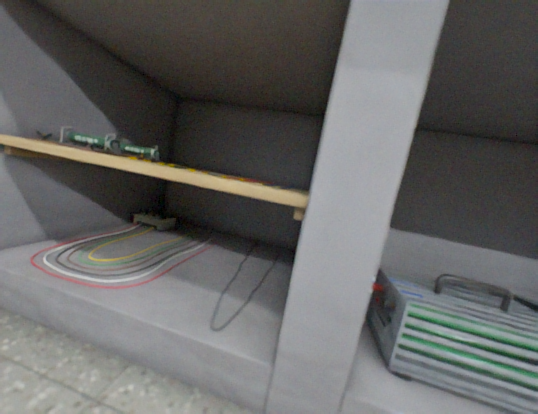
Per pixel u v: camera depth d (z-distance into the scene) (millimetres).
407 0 256
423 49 257
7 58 459
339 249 298
